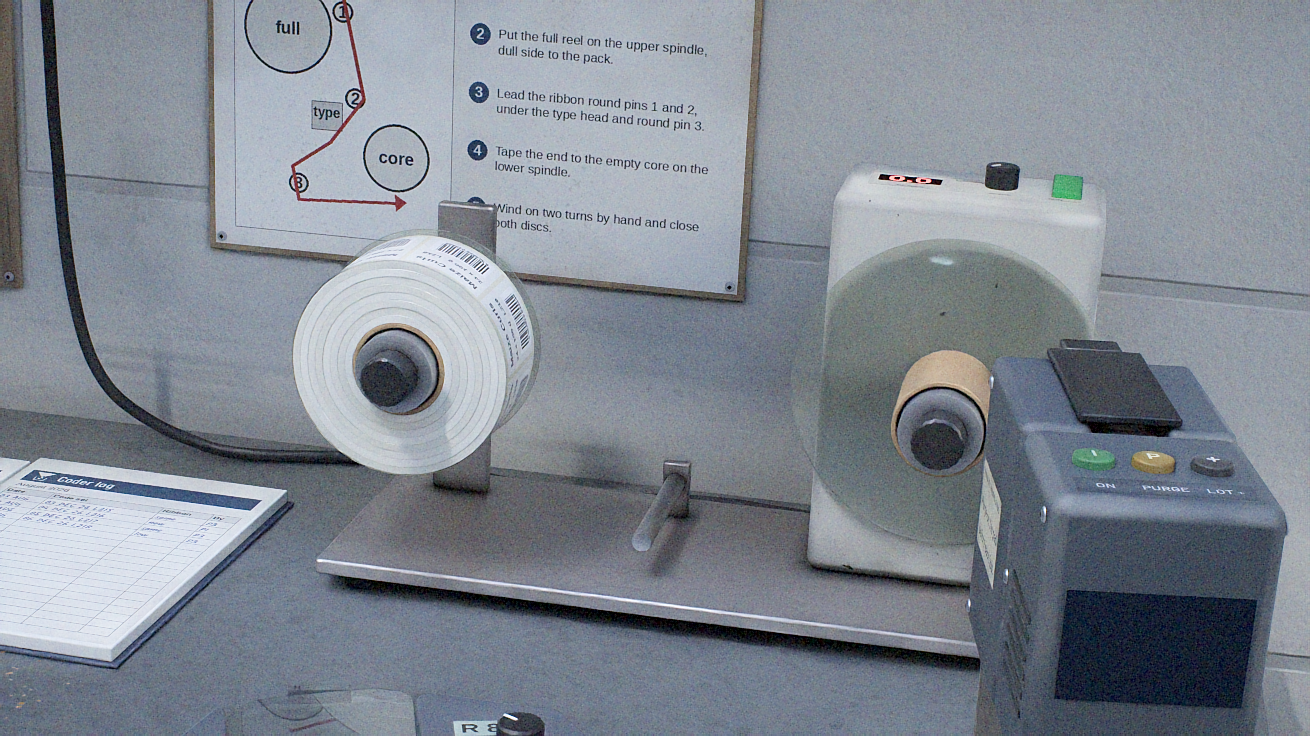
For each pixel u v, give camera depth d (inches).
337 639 38.75
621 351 46.35
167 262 47.92
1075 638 23.91
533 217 45.69
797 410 45.93
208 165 47.04
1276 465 44.17
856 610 39.55
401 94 45.49
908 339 39.47
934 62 43.20
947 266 38.93
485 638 39.11
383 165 46.03
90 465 45.44
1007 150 43.42
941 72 43.23
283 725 32.06
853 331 39.54
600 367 46.56
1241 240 42.98
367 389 38.58
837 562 41.03
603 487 46.75
